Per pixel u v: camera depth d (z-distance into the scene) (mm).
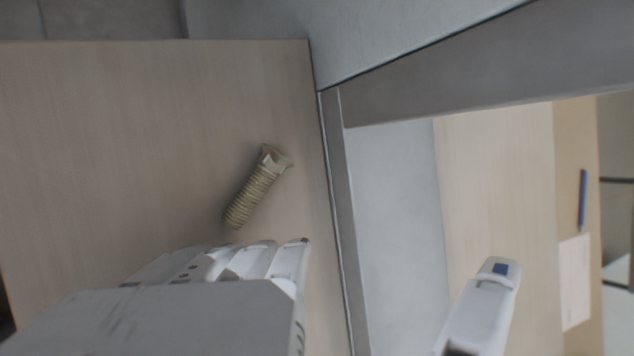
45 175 179
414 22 143
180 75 203
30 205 177
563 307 732
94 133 187
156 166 201
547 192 362
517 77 106
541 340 373
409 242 247
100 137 188
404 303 249
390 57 162
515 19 103
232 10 435
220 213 218
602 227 2156
